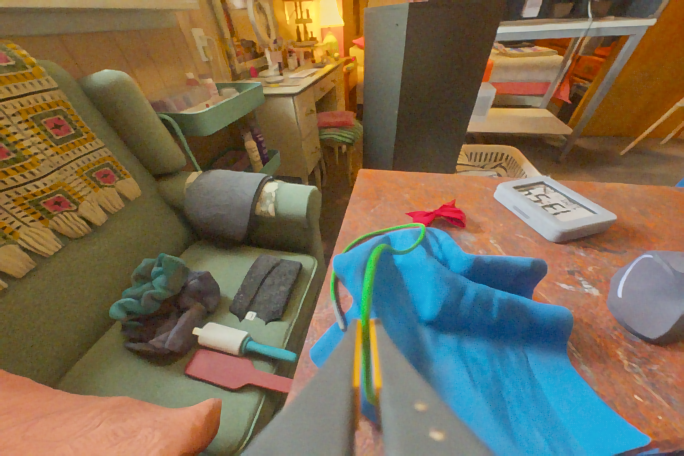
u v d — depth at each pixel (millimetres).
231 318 575
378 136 1177
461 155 1465
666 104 1940
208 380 466
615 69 1452
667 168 1744
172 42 913
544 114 2076
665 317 229
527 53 2260
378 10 900
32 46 579
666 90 1886
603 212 339
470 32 851
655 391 204
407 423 55
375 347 94
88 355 532
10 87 440
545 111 2132
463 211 399
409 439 51
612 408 197
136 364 508
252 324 561
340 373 76
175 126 722
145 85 838
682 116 1966
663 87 1878
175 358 513
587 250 323
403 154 1097
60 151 513
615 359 224
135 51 795
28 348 478
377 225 385
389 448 50
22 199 460
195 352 506
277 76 1203
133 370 500
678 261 230
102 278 590
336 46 2207
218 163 1169
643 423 190
